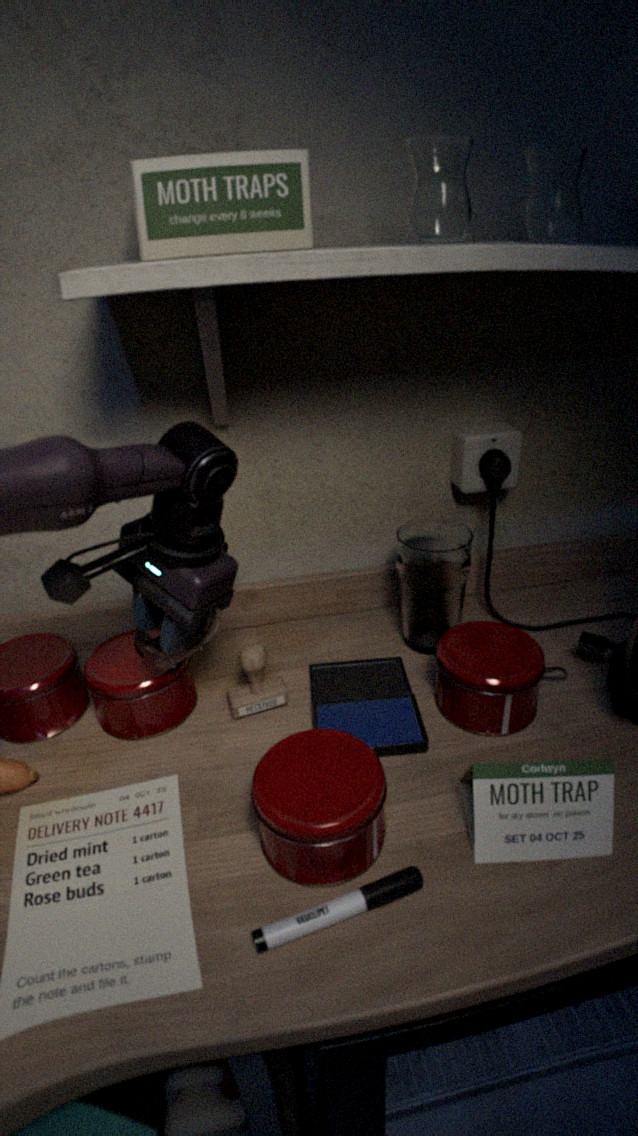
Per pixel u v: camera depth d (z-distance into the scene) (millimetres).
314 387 674
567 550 827
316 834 438
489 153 589
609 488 814
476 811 483
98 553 718
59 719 625
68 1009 380
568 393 736
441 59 537
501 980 395
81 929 436
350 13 508
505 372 708
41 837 513
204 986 400
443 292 652
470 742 597
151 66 498
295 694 670
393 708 624
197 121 529
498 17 531
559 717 621
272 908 455
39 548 701
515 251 454
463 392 710
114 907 455
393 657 707
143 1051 359
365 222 604
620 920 424
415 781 558
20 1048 364
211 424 672
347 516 758
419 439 728
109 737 624
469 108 563
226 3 489
